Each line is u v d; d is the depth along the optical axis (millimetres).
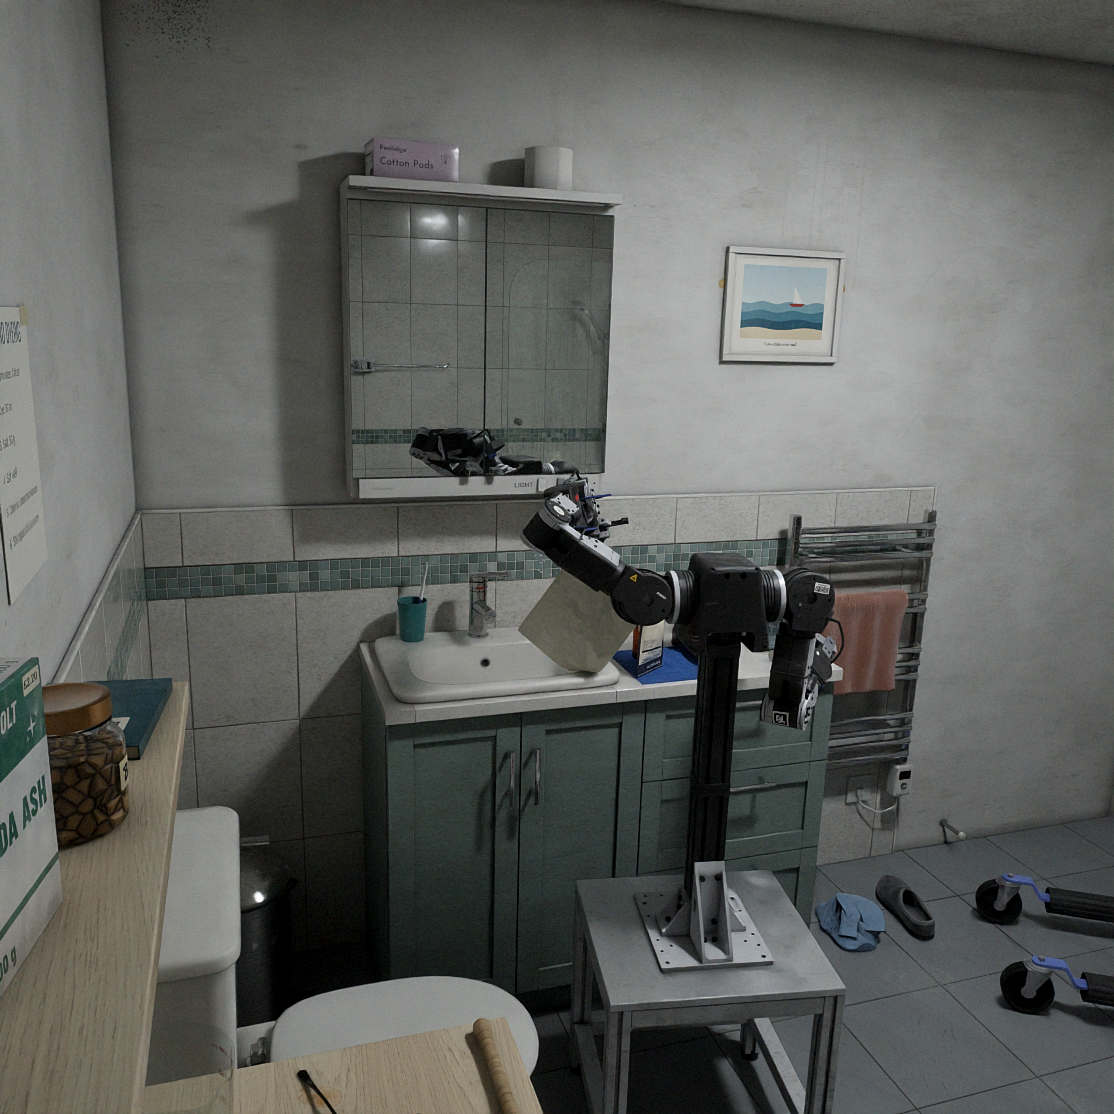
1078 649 3238
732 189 2500
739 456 2680
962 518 2965
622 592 1725
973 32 2498
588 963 2129
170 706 849
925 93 2607
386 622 2465
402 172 2113
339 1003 1746
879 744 2932
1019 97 2698
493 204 2187
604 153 2377
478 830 2182
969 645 3088
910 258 2706
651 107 2387
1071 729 3312
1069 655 3231
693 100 2416
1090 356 2978
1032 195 2783
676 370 2565
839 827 3078
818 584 1776
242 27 2077
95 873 593
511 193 2148
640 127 2390
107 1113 415
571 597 2173
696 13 2369
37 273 1216
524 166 2325
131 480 2158
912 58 2572
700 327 2558
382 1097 1068
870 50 2530
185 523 2260
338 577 2400
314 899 2575
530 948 2287
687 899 1920
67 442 1375
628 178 2409
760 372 2642
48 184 1318
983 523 2995
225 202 2143
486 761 2149
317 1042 1647
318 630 2415
